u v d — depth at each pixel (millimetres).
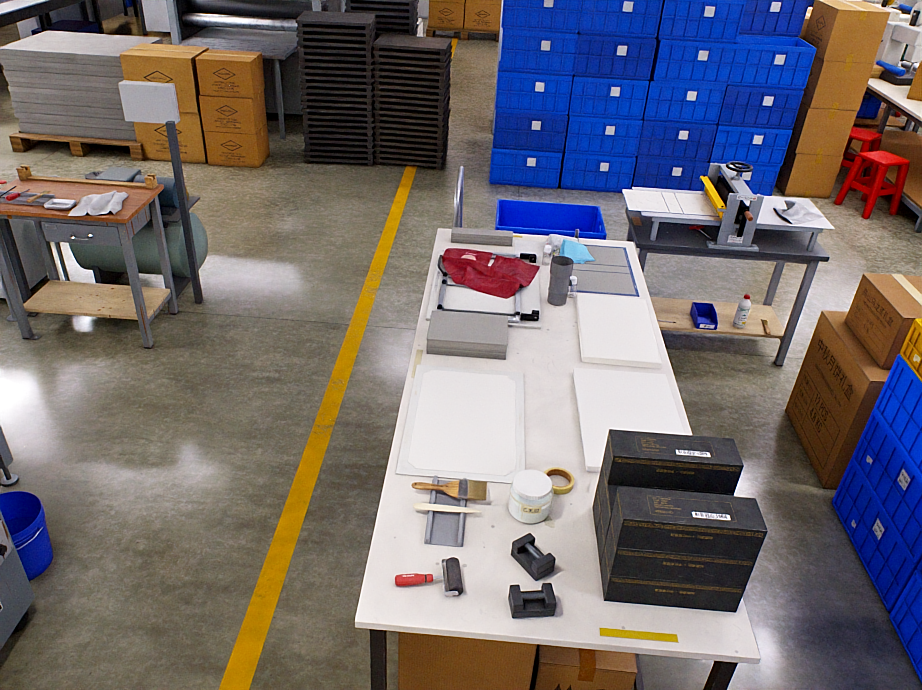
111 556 2981
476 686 2264
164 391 3892
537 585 1981
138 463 3433
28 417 3671
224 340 4317
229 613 2783
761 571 3058
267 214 5828
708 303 4404
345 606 2830
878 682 2658
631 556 1850
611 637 1857
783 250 3955
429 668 2225
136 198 3963
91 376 3974
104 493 3266
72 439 3551
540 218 4436
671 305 4518
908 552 2797
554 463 2386
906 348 2917
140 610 2777
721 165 4149
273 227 5633
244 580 2911
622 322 3093
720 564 1843
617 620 1900
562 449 2444
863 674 2683
